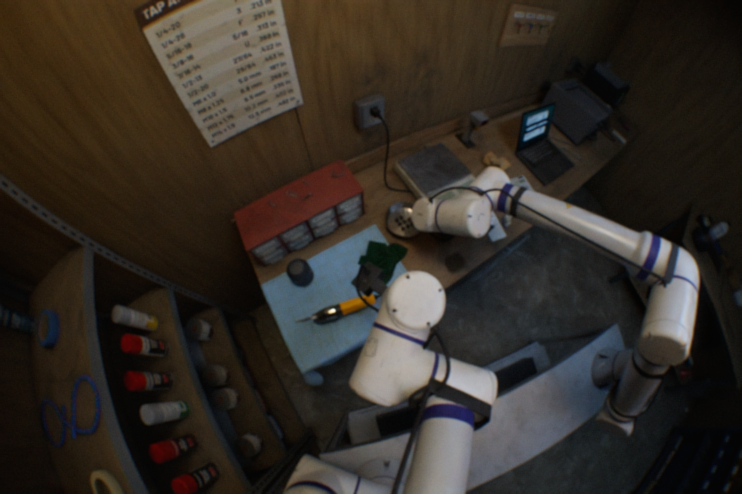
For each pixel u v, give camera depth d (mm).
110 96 326
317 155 908
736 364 563
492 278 1855
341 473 534
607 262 1909
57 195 353
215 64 446
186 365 717
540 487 1154
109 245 597
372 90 784
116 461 242
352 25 548
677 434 1016
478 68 921
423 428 328
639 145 1494
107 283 689
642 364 353
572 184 1110
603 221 467
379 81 764
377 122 872
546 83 1281
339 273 907
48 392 257
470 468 685
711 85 616
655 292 338
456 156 1146
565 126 1229
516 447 707
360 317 844
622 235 427
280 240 830
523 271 1878
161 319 778
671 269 317
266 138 720
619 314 1697
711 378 1052
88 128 331
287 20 455
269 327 1684
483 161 1127
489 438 732
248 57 481
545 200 570
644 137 1413
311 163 929
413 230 968
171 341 748
